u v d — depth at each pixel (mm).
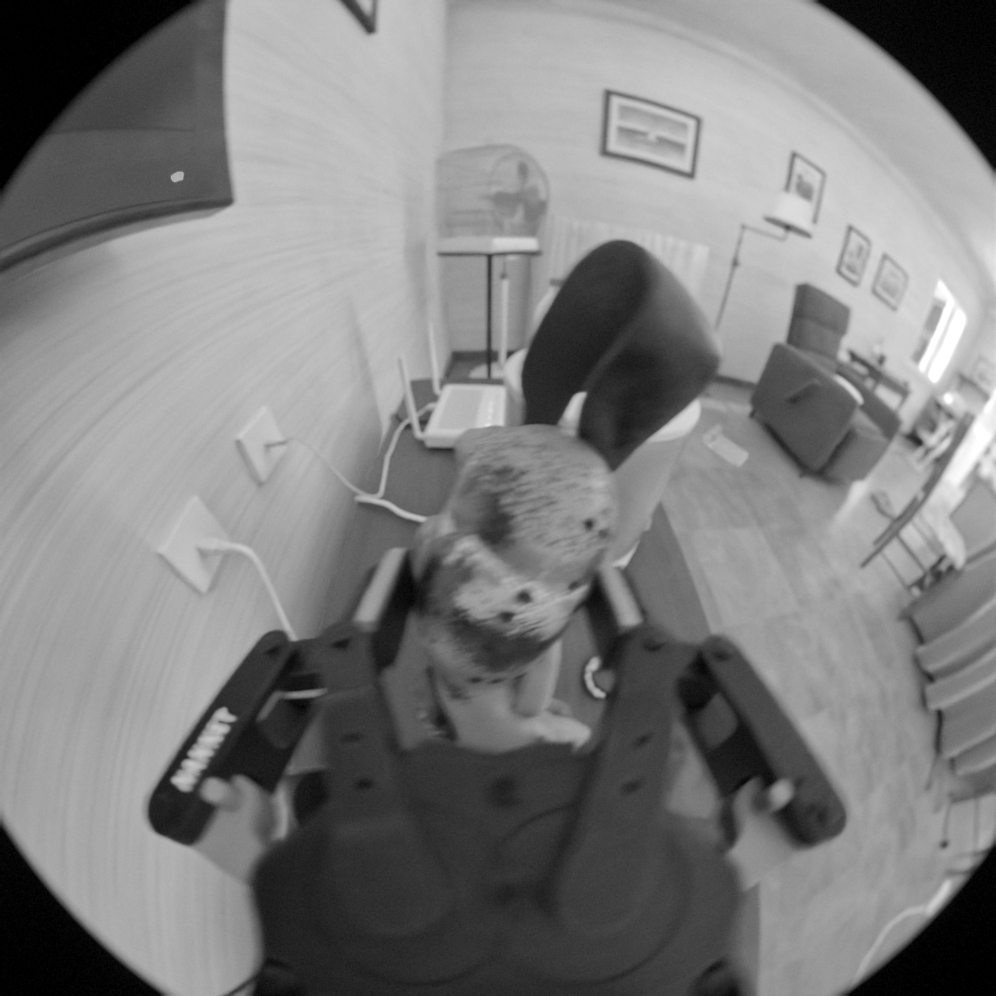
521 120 969
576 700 284
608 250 66
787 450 1600
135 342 133
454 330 1984
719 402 1940
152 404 167
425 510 451
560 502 85
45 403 64
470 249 866
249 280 256
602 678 299
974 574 389
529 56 632
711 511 1209
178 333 178
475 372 1922
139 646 145
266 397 340
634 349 62
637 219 1397
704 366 64
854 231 974
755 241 1341
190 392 211
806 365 1217
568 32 477
